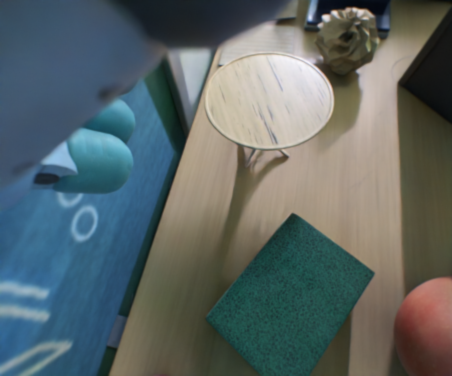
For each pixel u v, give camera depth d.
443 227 0.210
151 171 0.276
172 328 0.193
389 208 0.220
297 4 0.319
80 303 0.194
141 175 0.254
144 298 0.203
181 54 0.335
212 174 0.245
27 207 0.134
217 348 0.186
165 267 0.212
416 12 0.320
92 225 0.191
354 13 0.244
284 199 0.230
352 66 0.265
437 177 0.228
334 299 0.165
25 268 0.140
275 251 0.178
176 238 0.222
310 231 0.183
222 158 0.252
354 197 0.226
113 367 0.186
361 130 0.254
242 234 0.219
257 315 0.164
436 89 0.242
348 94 0.274
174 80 0.273
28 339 0.151
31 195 0.135
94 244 0.198
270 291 0.169
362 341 0.182
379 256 0.204
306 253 0.177
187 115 0.331
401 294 0.192
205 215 0.229
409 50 0.294
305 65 0.207
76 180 0.075
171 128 0.309
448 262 0.199
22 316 0.144
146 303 0.202
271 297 0.167
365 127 0.255
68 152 0.071
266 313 0.164
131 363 0.186
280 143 0.178
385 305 0.190
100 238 0.204
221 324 0.163
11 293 0.134
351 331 0.185
